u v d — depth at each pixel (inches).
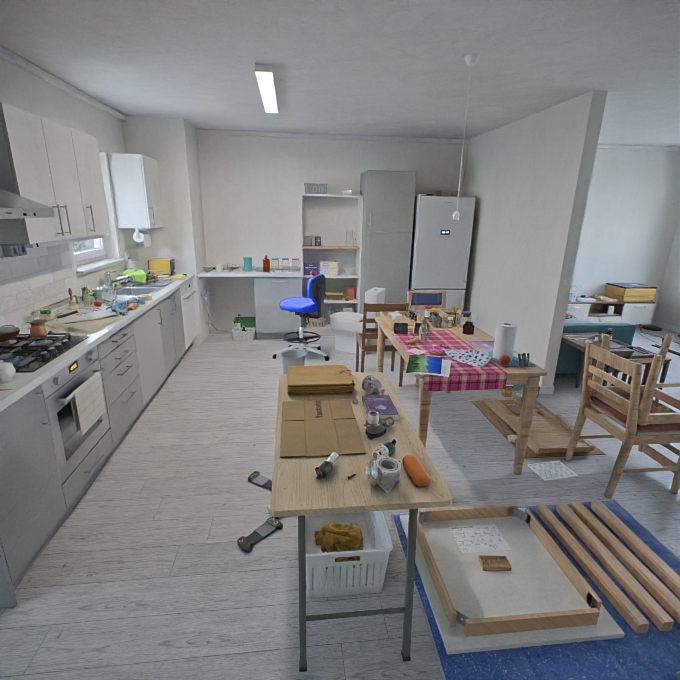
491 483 104.56
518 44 94.00
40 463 77.76
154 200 176.82
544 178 152.45
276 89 132.25
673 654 64.64
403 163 217.14
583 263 244.45
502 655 63.90
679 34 87.82
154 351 141.77
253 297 229.30
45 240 98.29
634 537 85.16
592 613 67.16
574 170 136.34
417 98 139.75
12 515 69.96
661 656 64.30
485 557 80.31
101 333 102.08
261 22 85.18
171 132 178.96
